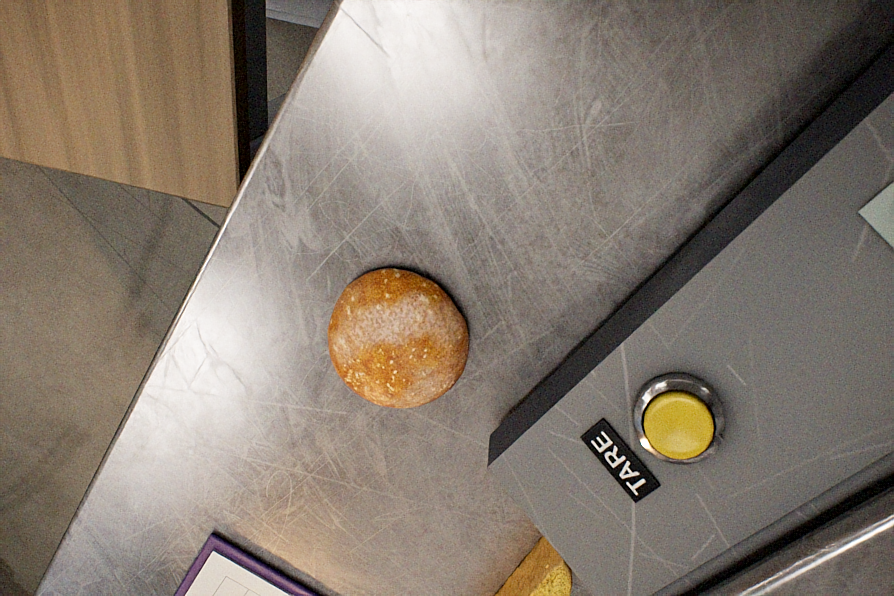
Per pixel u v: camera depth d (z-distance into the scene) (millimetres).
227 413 261
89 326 1443
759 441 173
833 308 156
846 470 165
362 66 177
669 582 199
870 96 145
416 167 190
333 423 254
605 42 164
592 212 189
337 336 212
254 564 311
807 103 163
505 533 272
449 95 177
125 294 1375
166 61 253
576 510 208
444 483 262
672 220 186
